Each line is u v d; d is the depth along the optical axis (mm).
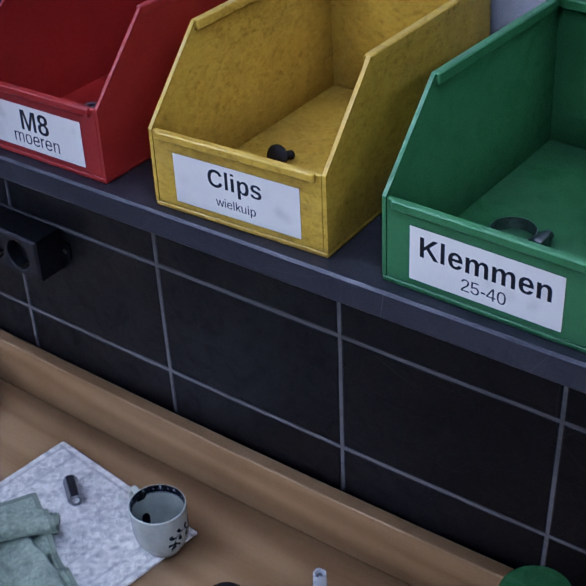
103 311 1423
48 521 1331
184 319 1330
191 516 1386
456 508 1204
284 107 955
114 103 863
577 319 673
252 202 796
